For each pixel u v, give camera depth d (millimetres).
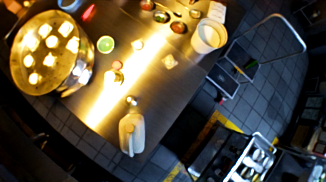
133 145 635
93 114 831
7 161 695
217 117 1799
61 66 672
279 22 2080
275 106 1970
